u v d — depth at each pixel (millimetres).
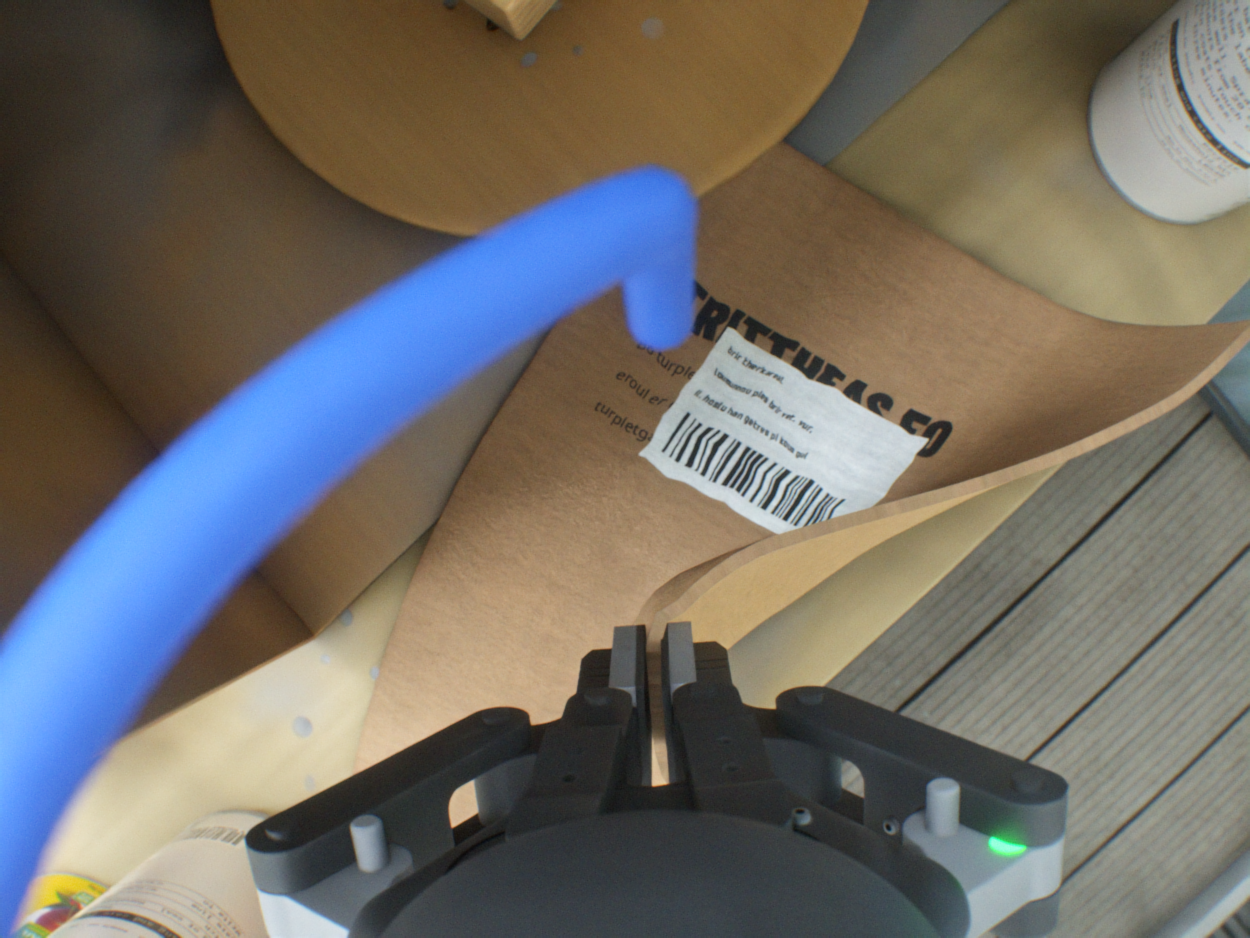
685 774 184
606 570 364
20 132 379
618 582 363
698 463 364
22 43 378
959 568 1220
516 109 348
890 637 1227
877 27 361
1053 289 365
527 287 51
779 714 199
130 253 378
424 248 372
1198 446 1199
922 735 183
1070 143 363
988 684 1223
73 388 354
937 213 366
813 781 198
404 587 381
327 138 351
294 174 374
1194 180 315
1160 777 1215
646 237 58
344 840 169
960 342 362
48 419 322
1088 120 360
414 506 376
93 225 379
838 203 363
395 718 377
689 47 344
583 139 347
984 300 362
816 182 362
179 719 388
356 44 350
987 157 365
